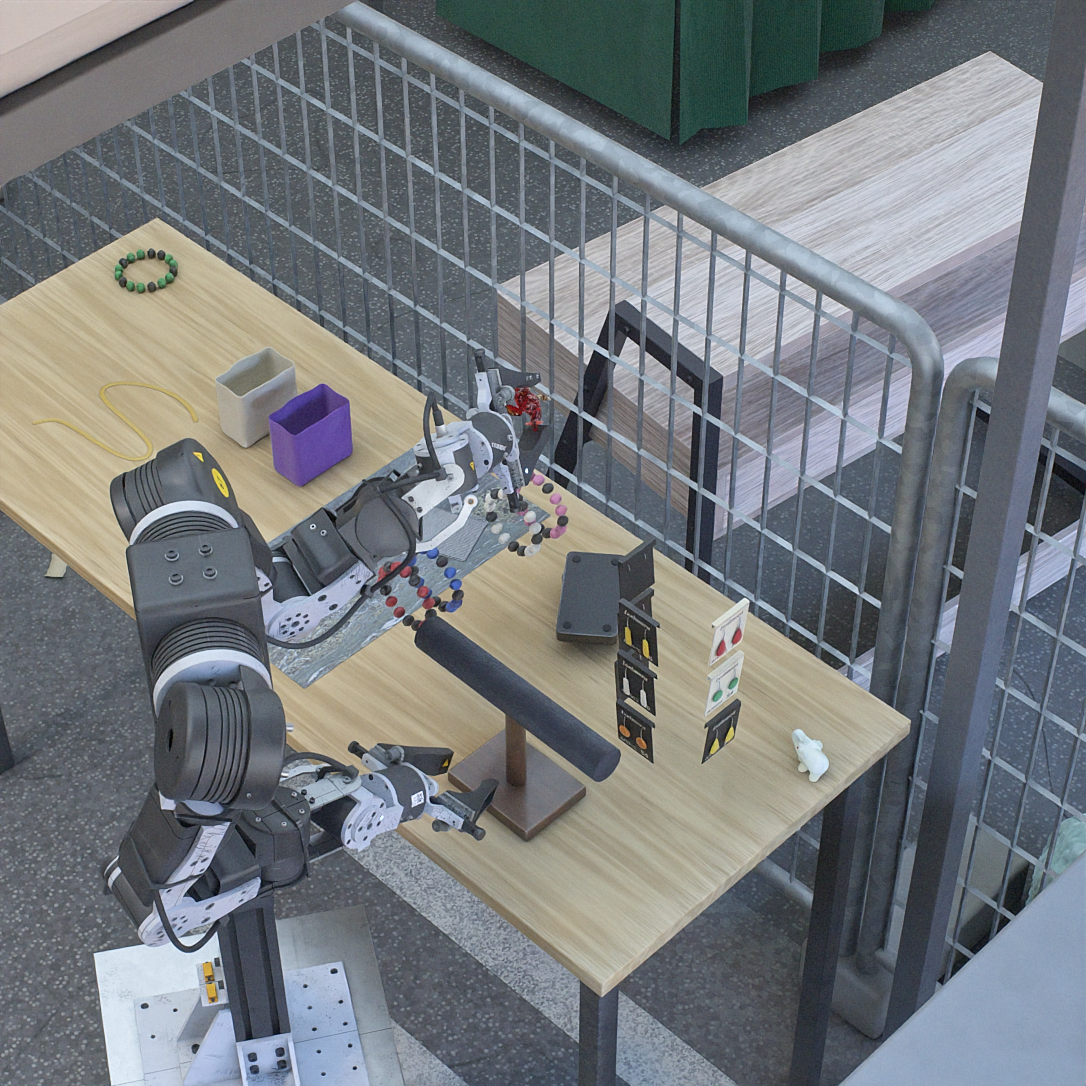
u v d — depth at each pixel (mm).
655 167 2652
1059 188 2092
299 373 3049
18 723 3630
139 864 2118
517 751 2501
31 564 3874
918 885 2813
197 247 3239
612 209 2739
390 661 2692
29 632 3766
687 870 2479
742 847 2499
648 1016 3241
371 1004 2696
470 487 2420
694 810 2535
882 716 2626
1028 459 2332
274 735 2018
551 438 3079
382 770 2352
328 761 2285
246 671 2060
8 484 2907
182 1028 2626
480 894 2473
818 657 2901
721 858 2489
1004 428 2304
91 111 1213
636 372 2871
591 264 2826
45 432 2974
